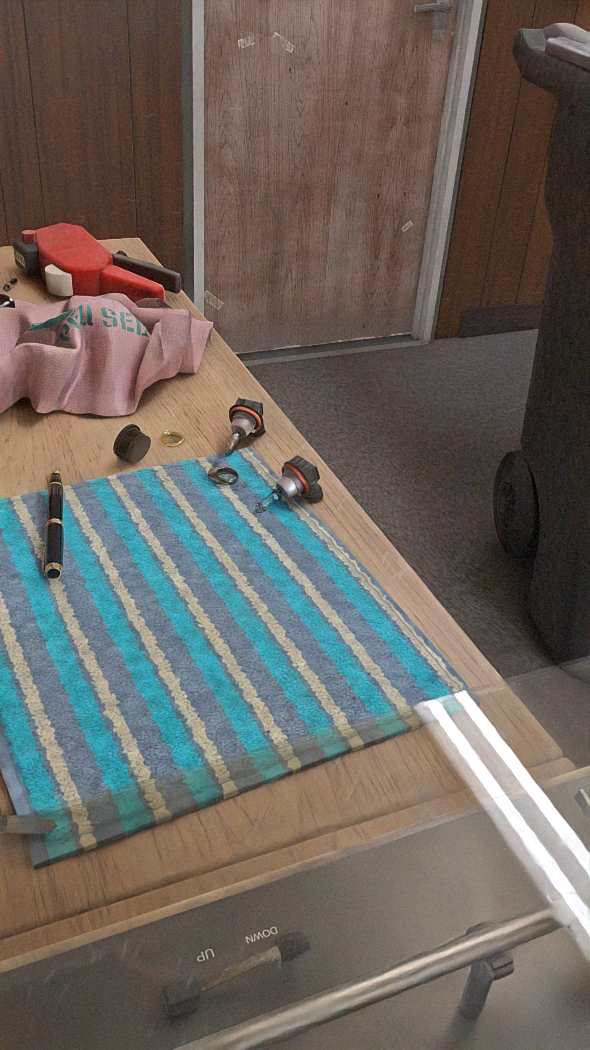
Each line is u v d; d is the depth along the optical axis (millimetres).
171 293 1061
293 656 555
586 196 1523
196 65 2344
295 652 558
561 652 1765
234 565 628
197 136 2445
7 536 641
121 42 2256
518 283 3157
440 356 3039
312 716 515
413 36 2586
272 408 835
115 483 706
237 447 772
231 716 512
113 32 2237
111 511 674
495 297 3152
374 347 3063
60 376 771
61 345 786
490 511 2264
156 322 847
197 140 2451
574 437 1634
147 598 593
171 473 723
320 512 696
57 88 2258
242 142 2565
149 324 848
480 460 2473
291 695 528
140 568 619
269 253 2787
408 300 3083
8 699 513
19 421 788
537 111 2812
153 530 657
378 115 2676
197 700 520
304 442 785
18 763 476
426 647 569
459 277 3046
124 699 518
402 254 2973
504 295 3163
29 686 522
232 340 2906
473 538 2162
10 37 2158
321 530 669
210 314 2825
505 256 3072
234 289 2809
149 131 2400
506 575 2047
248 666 546
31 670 533
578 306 1582
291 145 2625
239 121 2529
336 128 2649
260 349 2965
